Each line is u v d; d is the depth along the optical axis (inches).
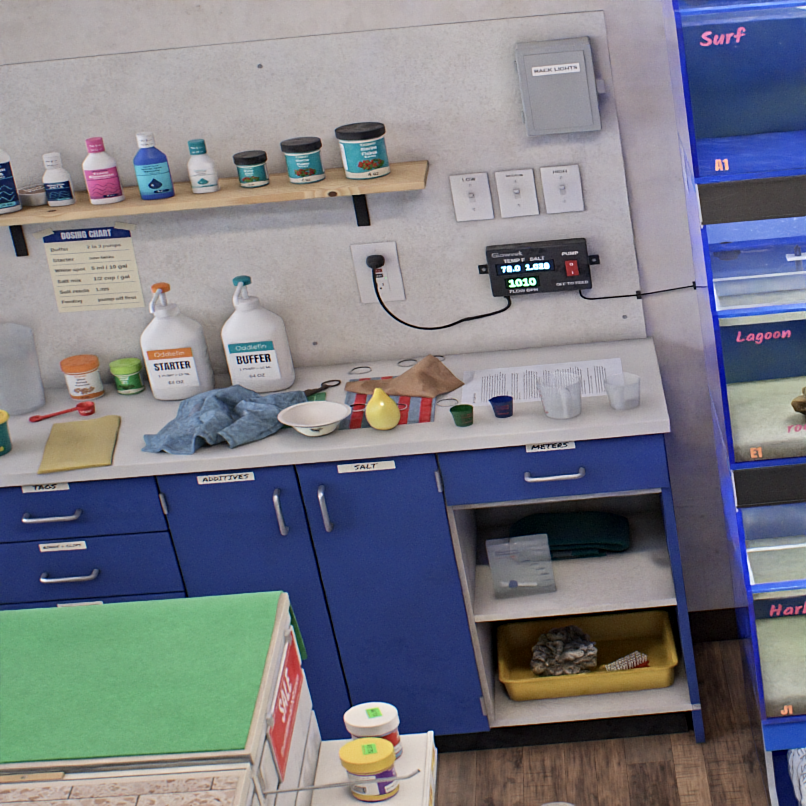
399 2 152.75
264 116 154.86
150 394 159.32
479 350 163.56
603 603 154.11
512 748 160.66
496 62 154.43
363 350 162.92
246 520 148.23
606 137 157.32
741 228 144.98
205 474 146.56
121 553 148.68
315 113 155.04
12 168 155.09
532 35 153.79
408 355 163.34
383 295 160.97
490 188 158.31
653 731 161.04
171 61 152.69
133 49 152.75
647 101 157.05
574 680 159.47
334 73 153.92
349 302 161.24
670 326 164.50
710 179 128.18
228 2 151.85
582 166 158.10
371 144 151.43
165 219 157.54
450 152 156.97
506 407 151.00
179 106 154.10
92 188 150.69
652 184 159.70
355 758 91.66
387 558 150.19
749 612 135.90
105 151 155.08
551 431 146.00
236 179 155.66
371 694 154.83
